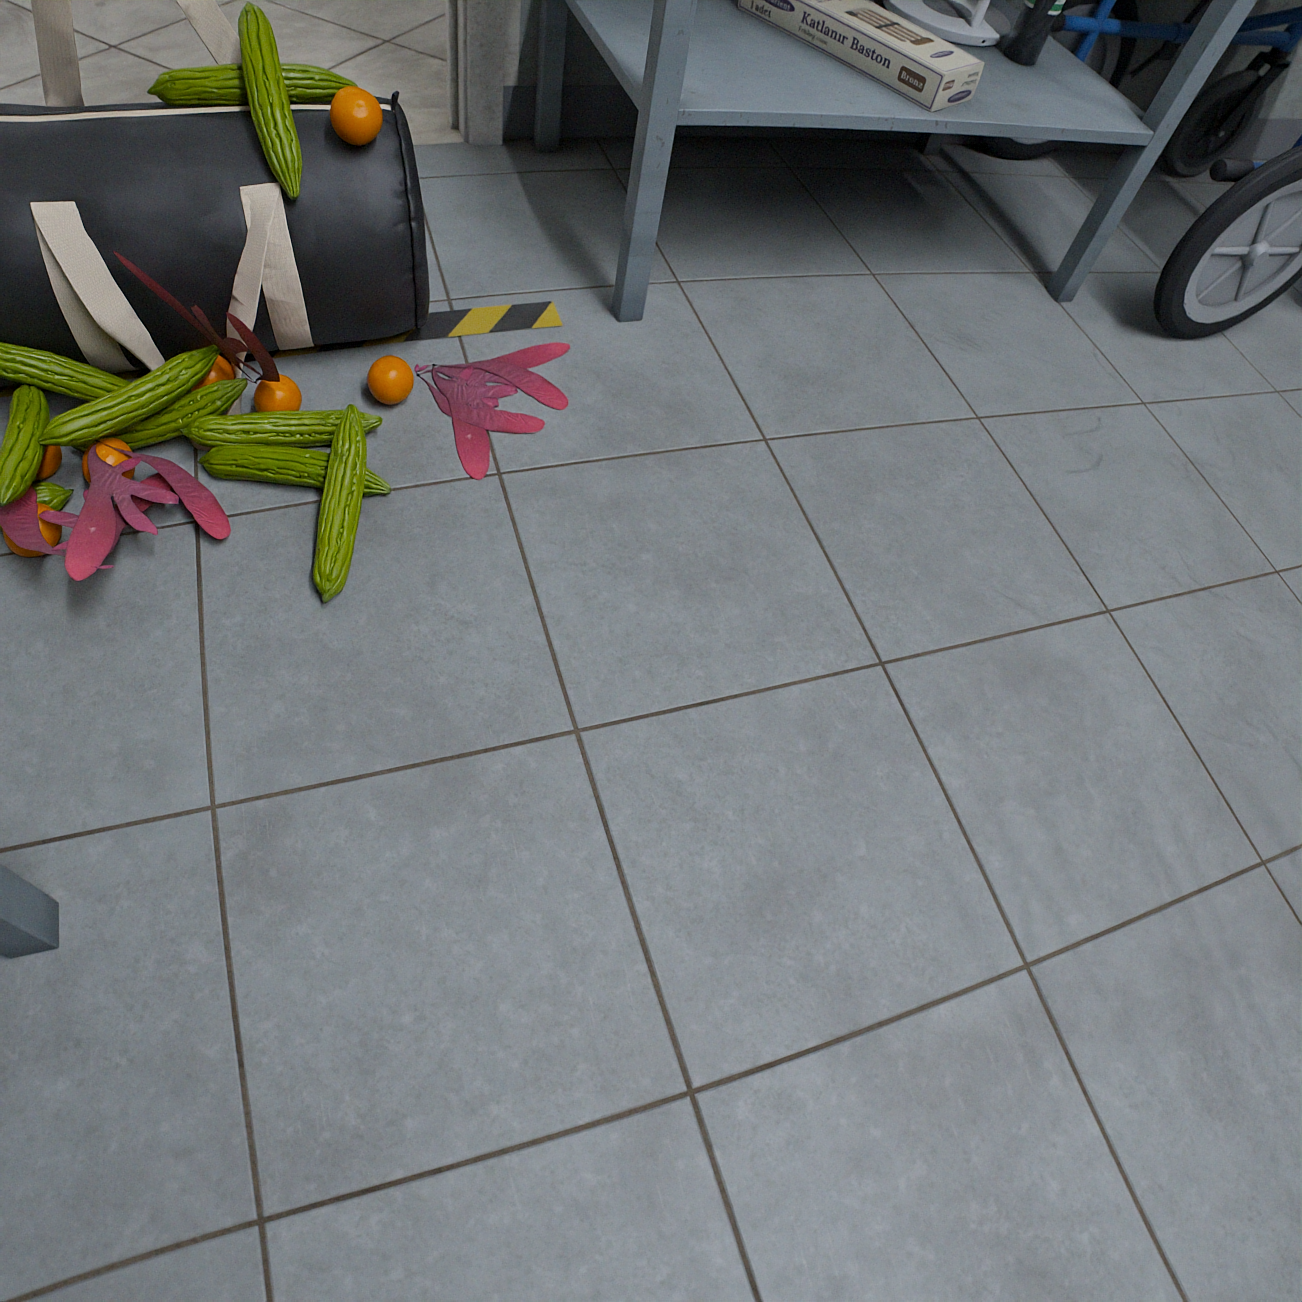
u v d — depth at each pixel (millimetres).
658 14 746
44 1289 475
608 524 861
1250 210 1030
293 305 829
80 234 716
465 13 1080
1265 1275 569
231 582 764
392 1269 506
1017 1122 606
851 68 953
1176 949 698
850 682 800
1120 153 1606
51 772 645
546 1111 572
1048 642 863
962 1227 563
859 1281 537
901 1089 610
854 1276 538
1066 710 819
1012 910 699
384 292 852
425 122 1256
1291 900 739
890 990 651
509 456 892
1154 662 871
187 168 735
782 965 651
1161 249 1396
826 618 836
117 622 725
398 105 817
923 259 1231
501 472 880
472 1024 597
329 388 912
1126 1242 569
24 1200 495
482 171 1194
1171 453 1073
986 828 738
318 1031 578
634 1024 613
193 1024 566
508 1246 523
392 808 675
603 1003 618
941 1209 568
